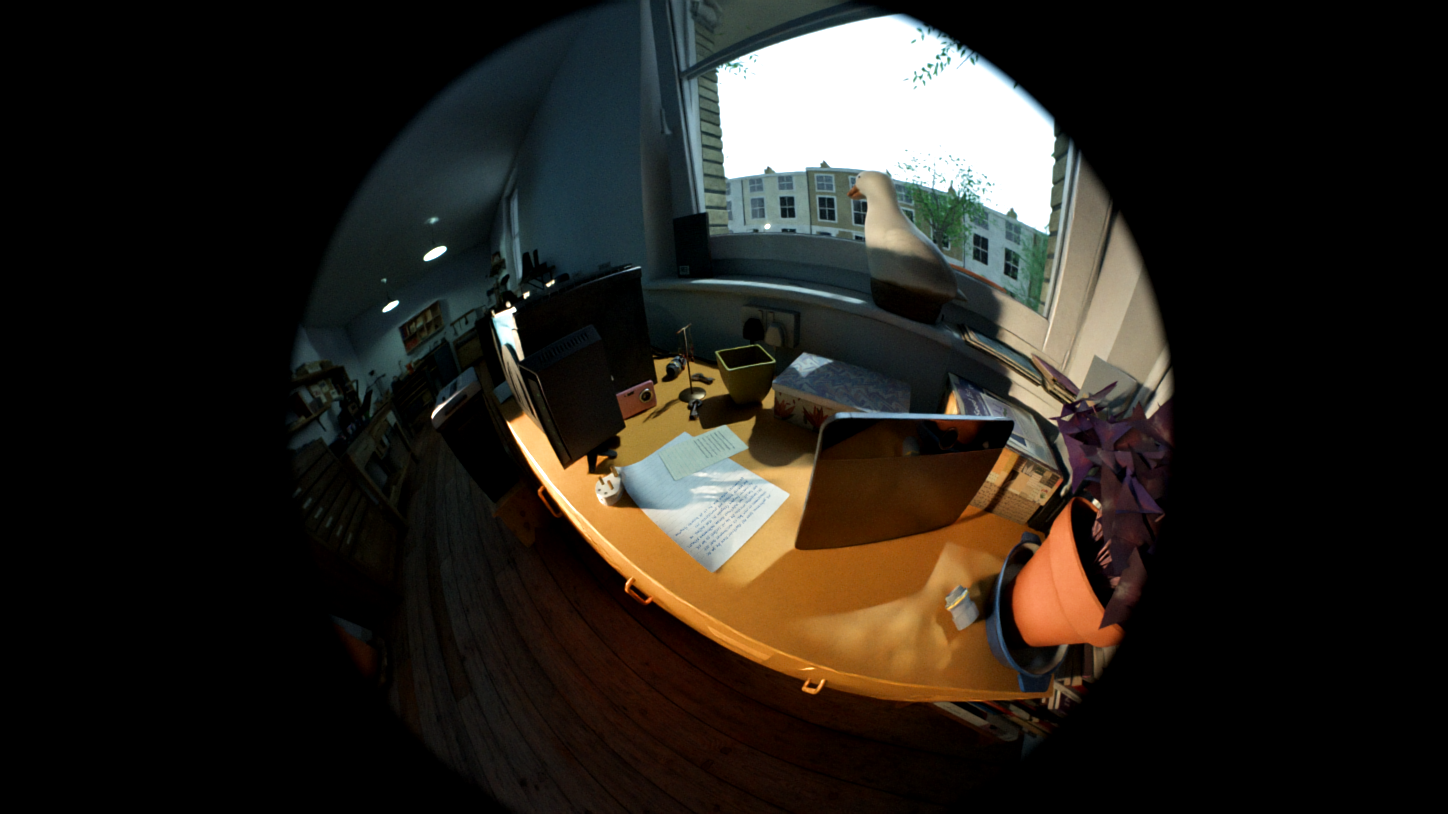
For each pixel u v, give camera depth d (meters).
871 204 0.331
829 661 0.178
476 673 0.275
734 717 0.412
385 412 0.754
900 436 0.184
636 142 0.458
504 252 2.022
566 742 0.213
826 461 0.203
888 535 0.277
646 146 0.482
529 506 0.869
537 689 0.357
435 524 0.811
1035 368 0.260
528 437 0.491
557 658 0.504
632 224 0.716
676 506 0.356
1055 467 0.151
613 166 0.569
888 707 0.327
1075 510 0.080
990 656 0.092
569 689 0.410
